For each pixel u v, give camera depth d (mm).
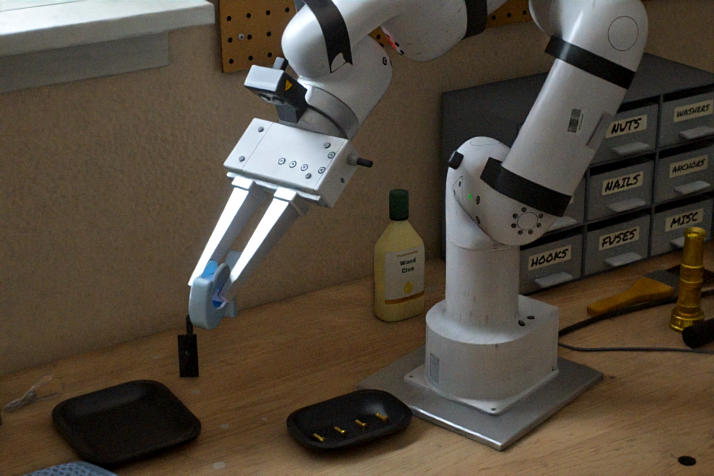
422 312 1673
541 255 1703
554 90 1247
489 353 1413
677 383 1496
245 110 1601
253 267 1237
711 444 1376
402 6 1257
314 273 1733
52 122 1475
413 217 1792
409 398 1453
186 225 1608
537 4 1336
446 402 1444
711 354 1559
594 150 1278
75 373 1536
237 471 1340
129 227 1568
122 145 1529
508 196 1271
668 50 1947
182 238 1611
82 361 1563
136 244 1580
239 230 1279
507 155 1278
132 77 1509
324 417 1423
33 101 1456
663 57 1946
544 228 1297
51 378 1473
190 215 1606
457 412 1423
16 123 1453
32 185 1486
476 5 1290
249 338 1613
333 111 1273
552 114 1250
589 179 1706
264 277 1693
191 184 1594
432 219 1810
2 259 1495
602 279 1759
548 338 1465
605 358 1553
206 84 1562
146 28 1391
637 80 1777
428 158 1773
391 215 1613
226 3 1516
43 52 1431
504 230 1289
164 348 1591
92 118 1499
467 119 1699
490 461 1351
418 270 1639
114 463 1331
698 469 1332
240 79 1584
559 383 1479
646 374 1516
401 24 1277
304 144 1273
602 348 1568
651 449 1368
